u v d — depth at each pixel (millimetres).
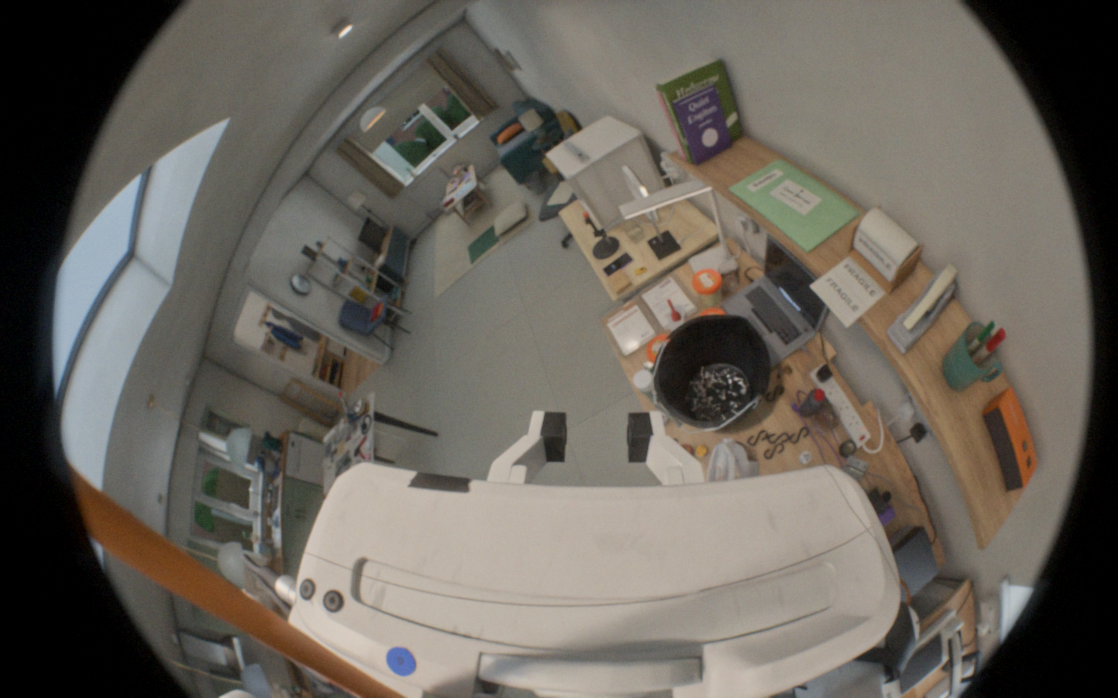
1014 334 144
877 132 296
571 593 68
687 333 941
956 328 279
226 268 1937
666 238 1420
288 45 447
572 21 967
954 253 256
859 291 418
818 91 359
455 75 3390
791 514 78
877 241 362
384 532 80
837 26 195
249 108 561
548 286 2836
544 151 3330
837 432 767
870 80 228
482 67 3541
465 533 83
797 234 519
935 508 453
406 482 98
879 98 238
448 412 2791
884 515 514
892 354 351
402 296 4450
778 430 881
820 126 427
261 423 3009
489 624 61
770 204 577
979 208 156
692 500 90
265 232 2569
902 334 324
